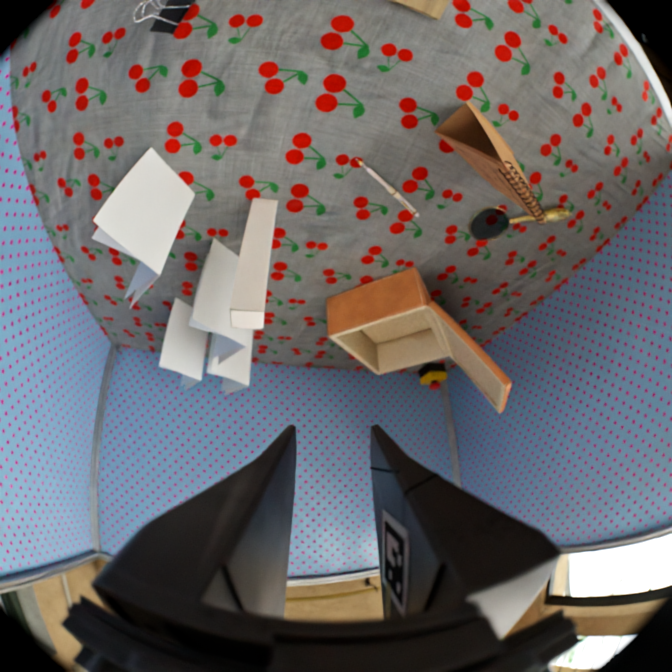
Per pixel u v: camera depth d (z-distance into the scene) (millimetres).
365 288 549
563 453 487
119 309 570
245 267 305
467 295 598
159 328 658
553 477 494
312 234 440
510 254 477
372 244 464
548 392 576
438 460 868
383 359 741
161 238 281
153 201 272
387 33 171
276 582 57
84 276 451
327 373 914
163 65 172
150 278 288
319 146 306
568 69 143
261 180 345
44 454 328
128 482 567
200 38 155
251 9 136
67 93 140
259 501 54
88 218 334
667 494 164
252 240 327
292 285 550
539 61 153
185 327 559
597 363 443
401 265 511
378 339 748
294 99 247
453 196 372
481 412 810
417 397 965
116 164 270
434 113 259
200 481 644
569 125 221
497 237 433
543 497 502
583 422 453
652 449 248
